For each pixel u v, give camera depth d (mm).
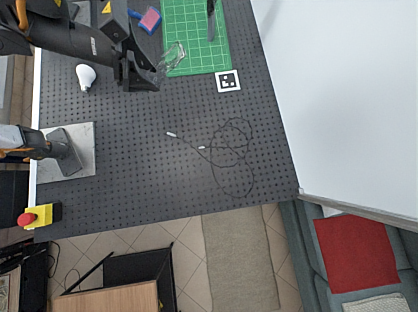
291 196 483
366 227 787
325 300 776
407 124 213
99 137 518
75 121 529
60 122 528
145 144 514
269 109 536
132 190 487
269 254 1157
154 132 521
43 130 513
